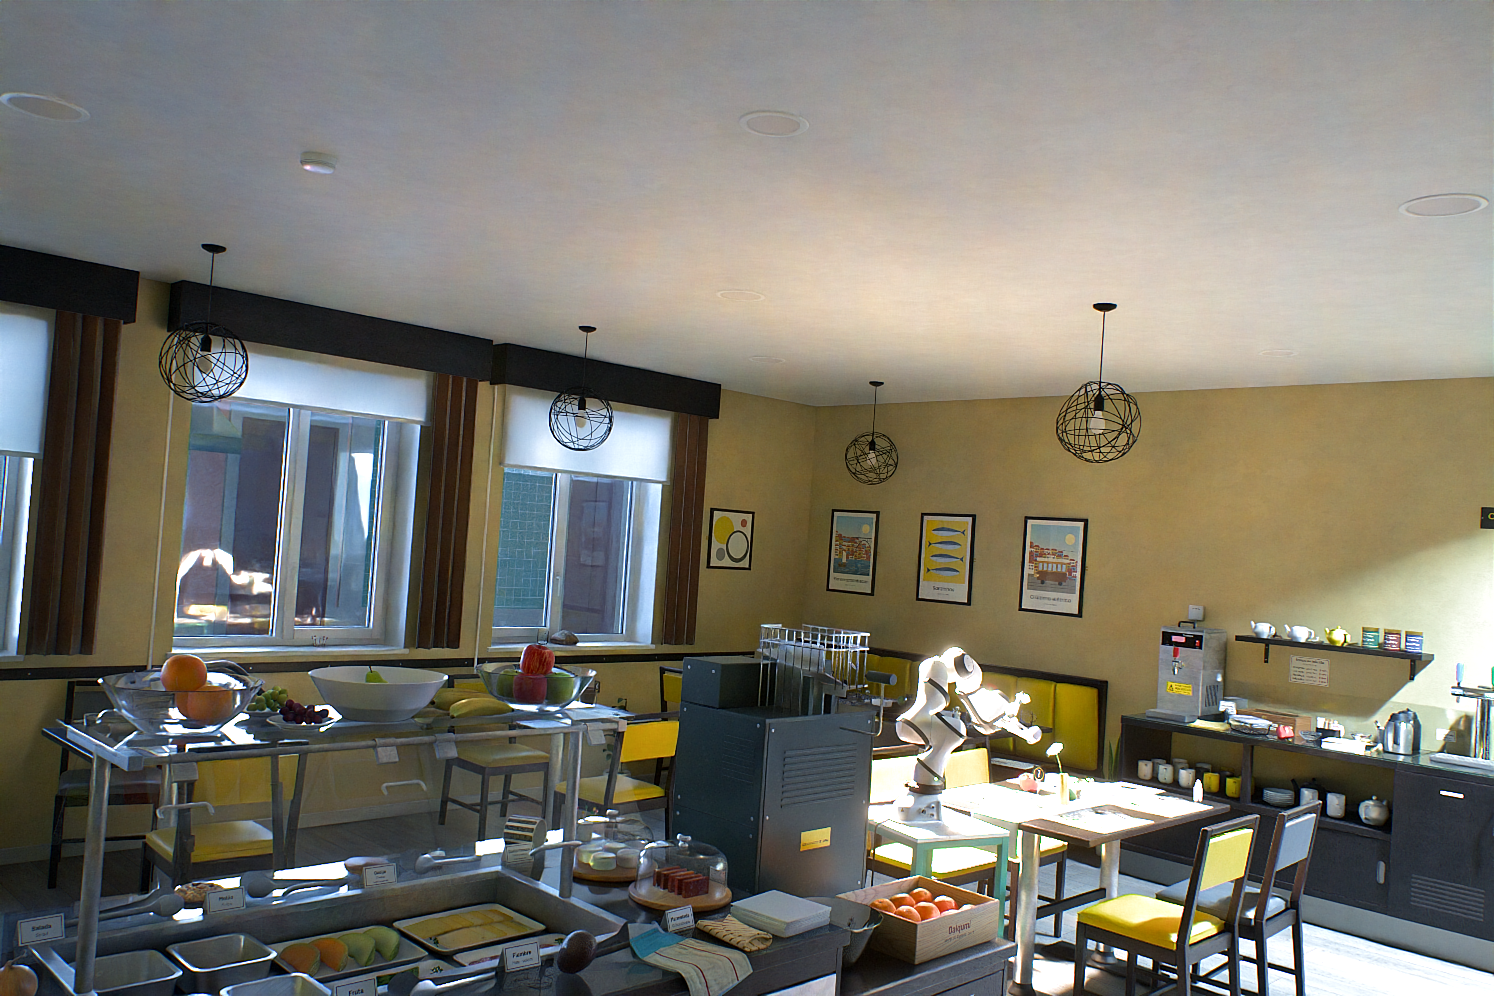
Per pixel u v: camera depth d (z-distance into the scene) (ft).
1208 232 12.764
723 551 28.830
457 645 23.367
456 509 23.399
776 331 20.491
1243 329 17.679
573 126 10.774
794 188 12.195
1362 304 15.581
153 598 19.755
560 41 8.914
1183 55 8.425
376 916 8.835
